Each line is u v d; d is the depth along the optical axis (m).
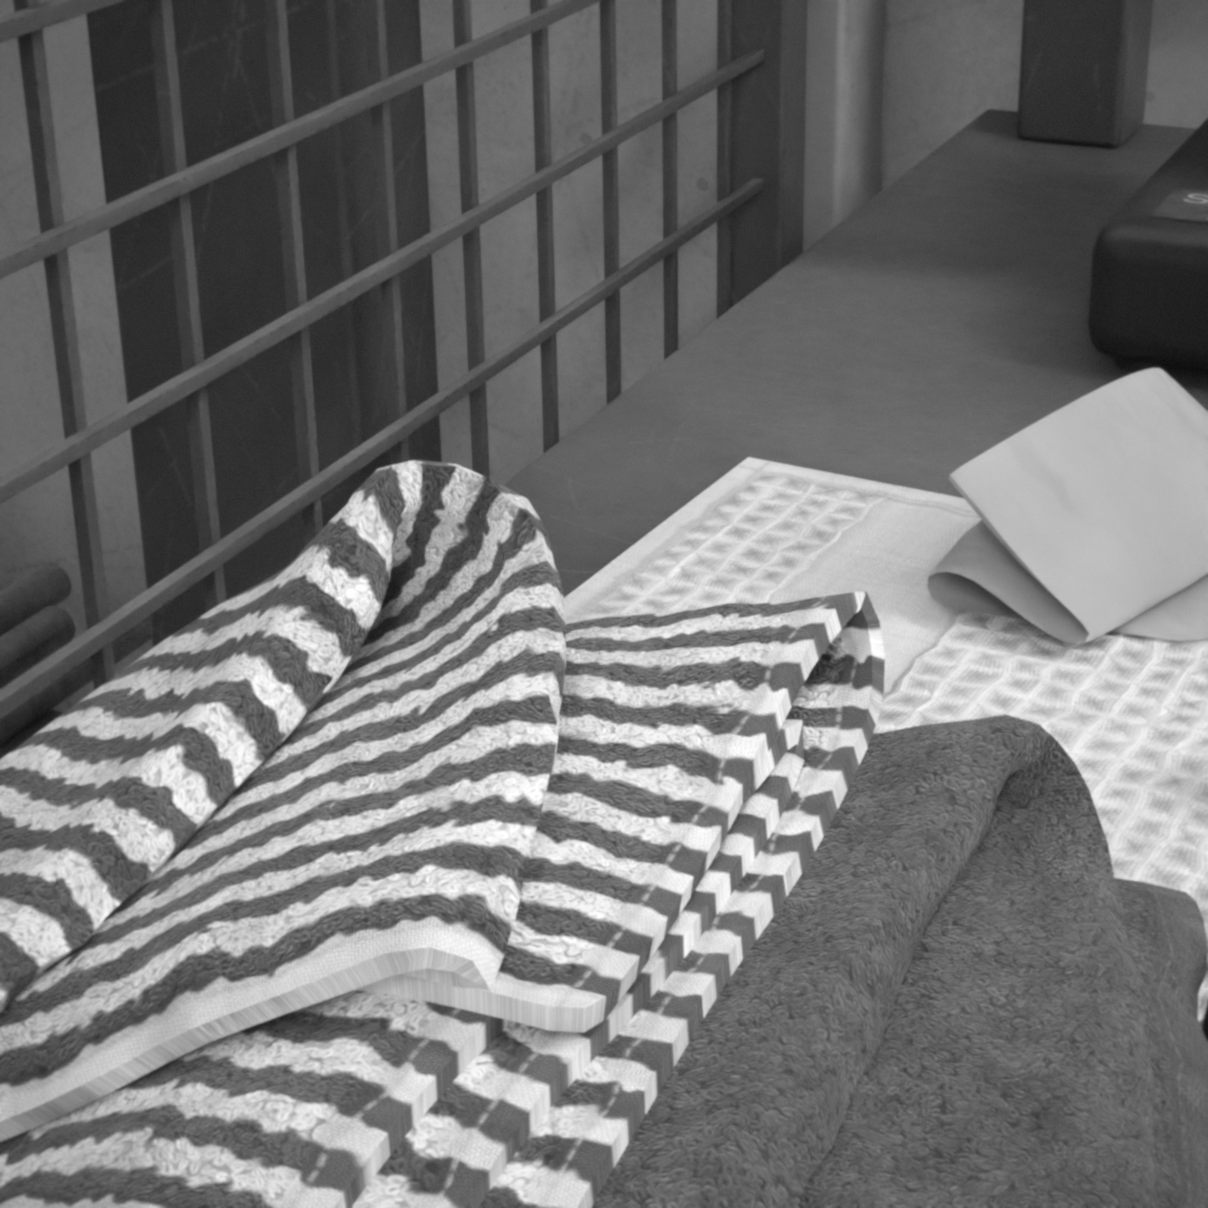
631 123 0.843
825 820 0.406
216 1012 0.344
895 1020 0.378
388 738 0.394
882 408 0.687
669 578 0.581
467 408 1.170
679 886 0.370
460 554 0.430
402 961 0.338
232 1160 0.323
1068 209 0.856
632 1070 0.347
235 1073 0.341
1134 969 0.395
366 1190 0.323
